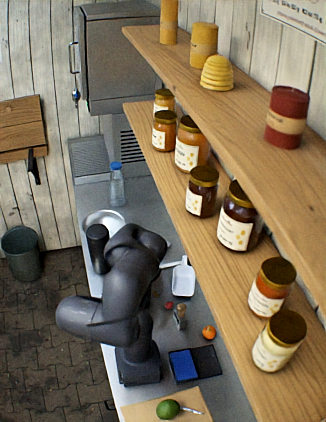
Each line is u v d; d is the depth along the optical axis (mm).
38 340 2020
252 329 654
